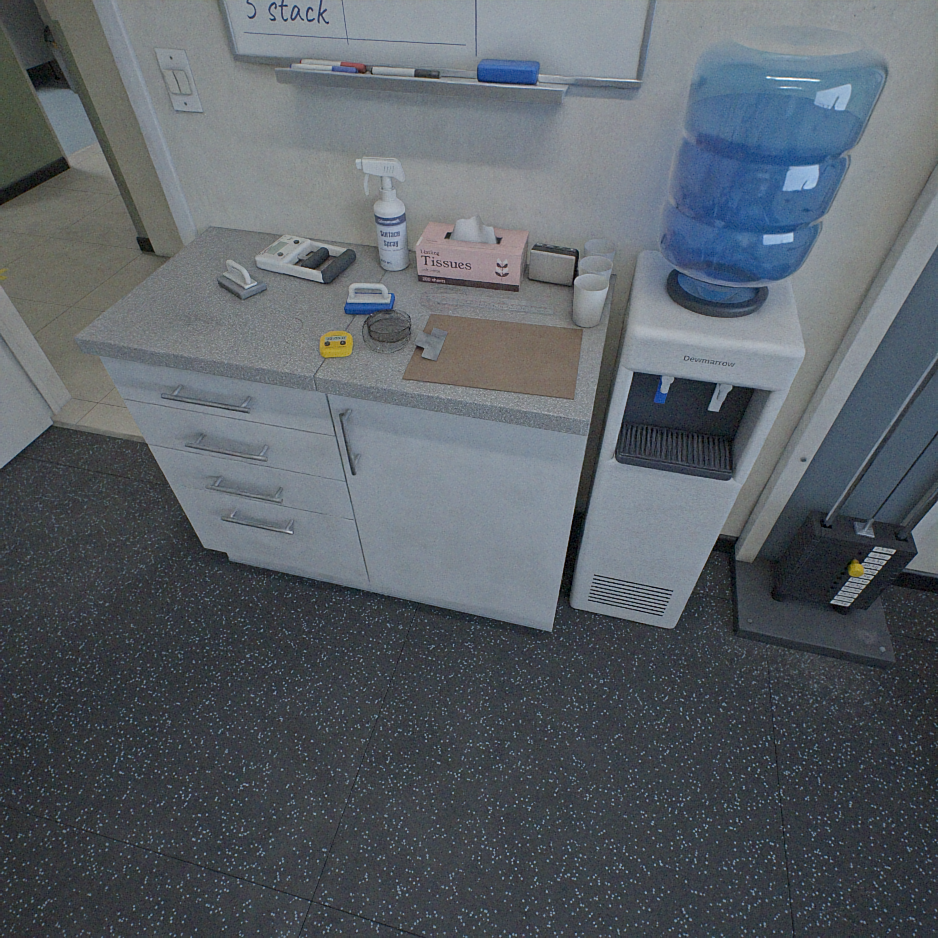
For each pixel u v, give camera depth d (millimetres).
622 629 1769
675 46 1075
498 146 1262
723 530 1900
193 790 1482
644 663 1697
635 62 1095
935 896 1334
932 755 1531
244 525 1645
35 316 2929
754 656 1711
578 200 1299
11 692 1656
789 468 1573
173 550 1975
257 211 1510
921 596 1842
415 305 1305
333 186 1414
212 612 1817
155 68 1328
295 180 1427
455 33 1131
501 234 1345
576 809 1447
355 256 1428
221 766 1519
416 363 1158
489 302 1305
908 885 1347
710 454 1303
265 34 1213
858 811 1445
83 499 2128
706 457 1296
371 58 1195
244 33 1222
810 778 1493
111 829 1428
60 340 2792
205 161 1451
